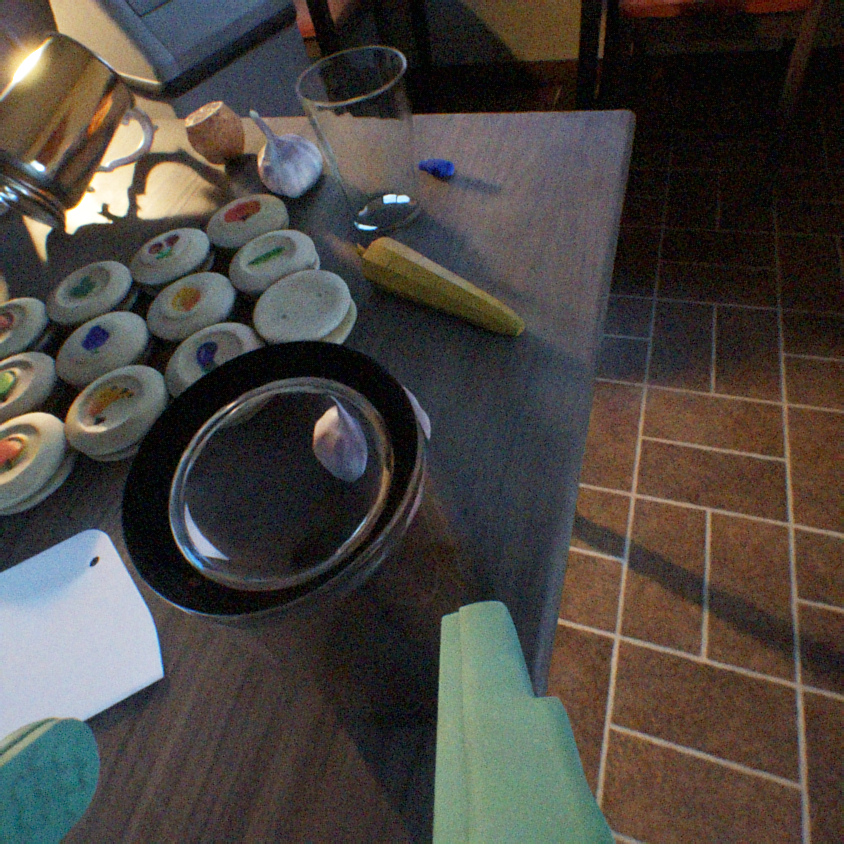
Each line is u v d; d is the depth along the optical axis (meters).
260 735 0.229
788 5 1.088
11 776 0.082
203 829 0.214
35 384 0.357
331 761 0.219
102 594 0.278
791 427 1.056
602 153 0.421
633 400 1.153
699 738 0.804
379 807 0.208
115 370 0.352
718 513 0.987
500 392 0.309
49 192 0.454
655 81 1.849
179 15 0.979
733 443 1.058
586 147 0.429
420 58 1.919
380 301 0.370
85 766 0.095
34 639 0.270
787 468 1.011
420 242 0.398
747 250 1.339
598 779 0.797
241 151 0.503
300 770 0.219
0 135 0.427
